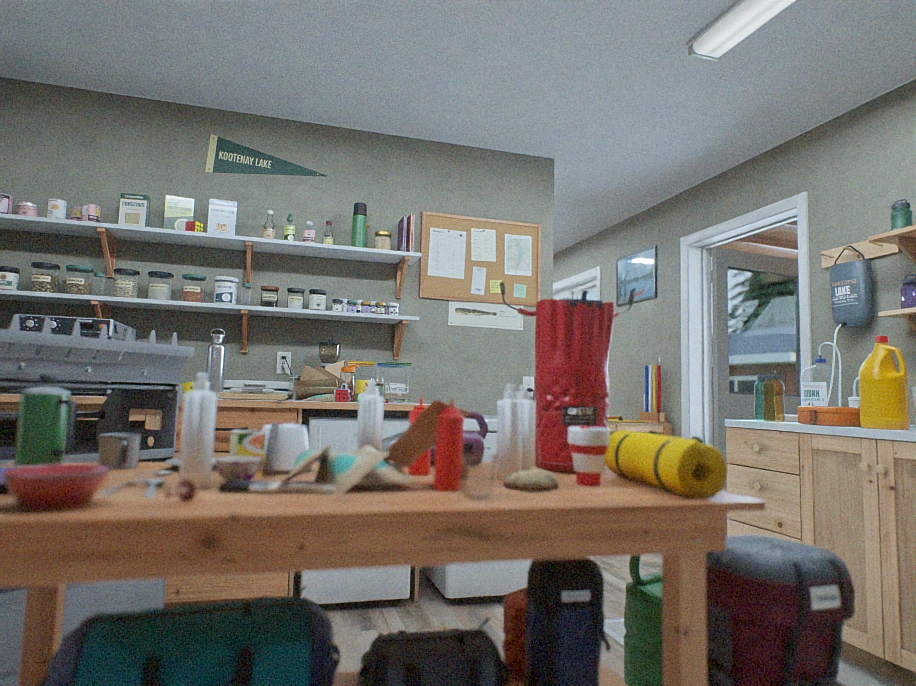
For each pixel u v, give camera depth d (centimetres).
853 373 293.1
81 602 180.8
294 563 102.6
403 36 252.5
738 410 415.0
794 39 246.5
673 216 435.7
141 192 307.9
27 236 292.1
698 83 282.8
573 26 242.2
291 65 277.7
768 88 285.4
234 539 100.3
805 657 135.5
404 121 331.6
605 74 277.4
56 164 298.2
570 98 300.6
